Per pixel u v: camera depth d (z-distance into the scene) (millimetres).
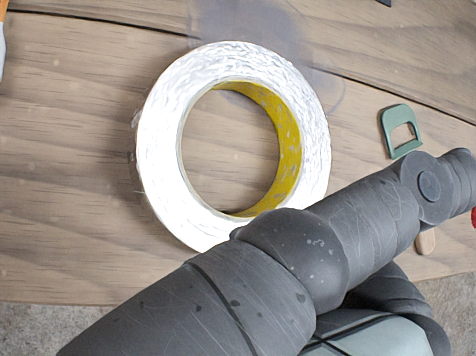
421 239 324
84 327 988
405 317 64
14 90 187
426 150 339
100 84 210
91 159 209
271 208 233
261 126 258
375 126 306
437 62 352
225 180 246
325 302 61
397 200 73
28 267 192
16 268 189
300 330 54
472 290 1867
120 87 216
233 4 247
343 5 293
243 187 252
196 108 237
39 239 195
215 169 243
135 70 220
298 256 61
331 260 63
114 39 213
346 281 65
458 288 1789
